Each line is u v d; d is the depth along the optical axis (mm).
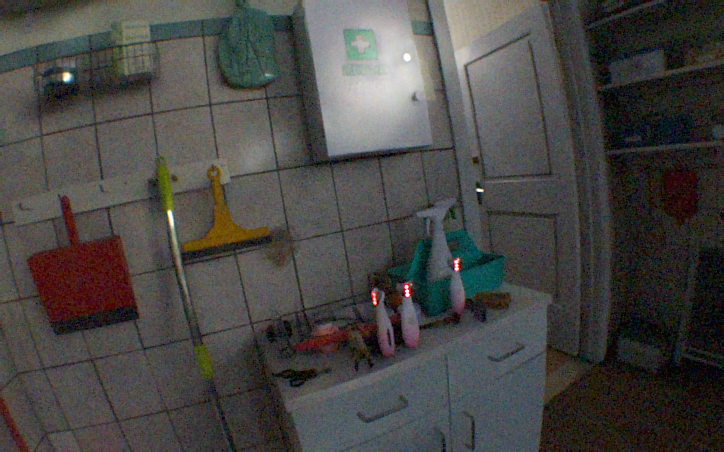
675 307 1472
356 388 646
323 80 837
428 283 860
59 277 683
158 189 812
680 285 1437
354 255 1048
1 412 514
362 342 655
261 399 965
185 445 881
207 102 858
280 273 967
